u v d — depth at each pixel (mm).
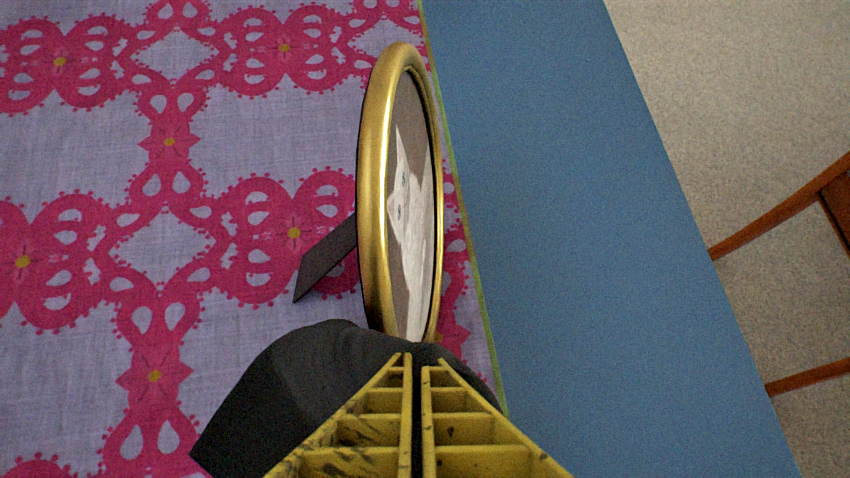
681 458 393
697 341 434
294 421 379
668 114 1720
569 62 560
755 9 1975
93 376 388
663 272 460
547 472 81
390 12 572
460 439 98
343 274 436
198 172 468
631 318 439
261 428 378
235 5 560
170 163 470
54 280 417
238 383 385
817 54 1893
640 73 1791
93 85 501
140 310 411
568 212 479
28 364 388
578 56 565
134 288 419
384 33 558
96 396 382
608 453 391
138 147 475
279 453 372
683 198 495
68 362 391
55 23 531
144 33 534
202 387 390
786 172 1651
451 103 524
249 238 444
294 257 440
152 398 384
